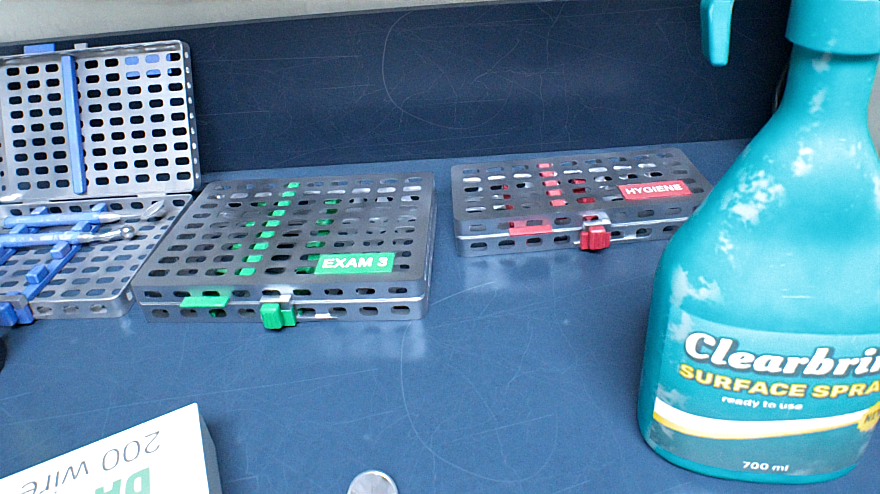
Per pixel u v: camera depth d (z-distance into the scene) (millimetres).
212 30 513
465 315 364
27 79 518
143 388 324
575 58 522
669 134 554
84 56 516
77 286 415
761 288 203
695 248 218
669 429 247
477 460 270
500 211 413
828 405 216
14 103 546
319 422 297
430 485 260
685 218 411
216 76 533
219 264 378
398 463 272
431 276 403
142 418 304
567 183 442
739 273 206
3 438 295
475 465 268
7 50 522
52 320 383
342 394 313
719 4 180
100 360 346
